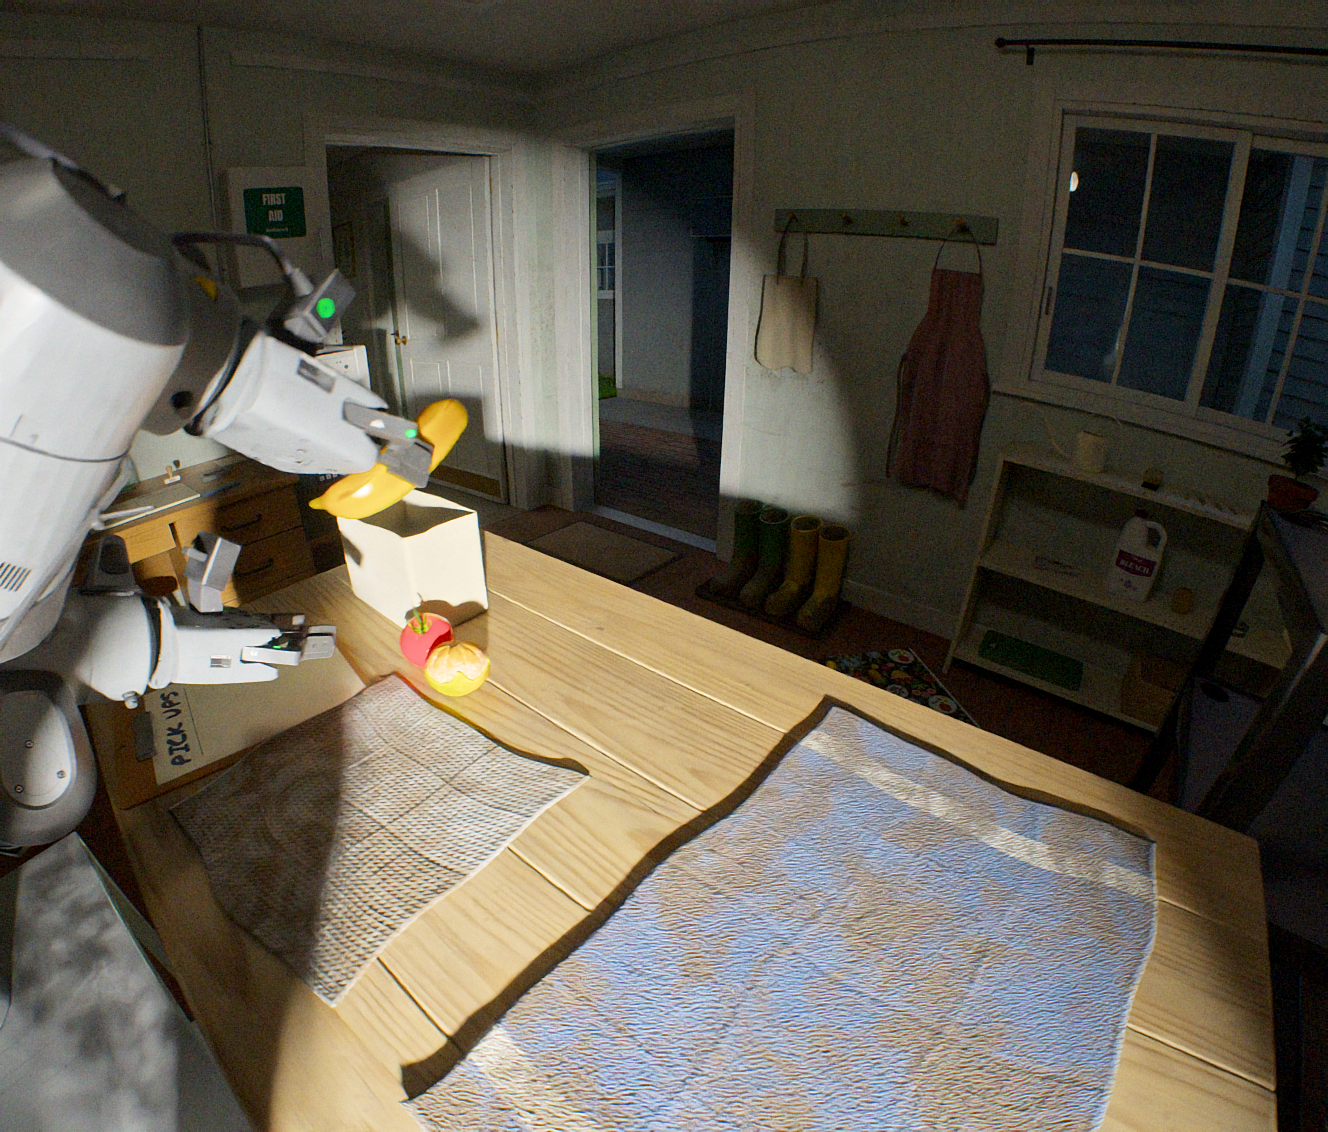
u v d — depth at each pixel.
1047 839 0.481
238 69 1.584
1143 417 1.604
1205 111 1.126
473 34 1.929
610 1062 0.335
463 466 3.797
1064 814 0.504
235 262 1.819
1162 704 1.659
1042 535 1.993
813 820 0.523
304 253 1.986
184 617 0.416
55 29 1.100
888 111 1.716
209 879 0.431
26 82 1.112
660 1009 0.369
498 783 0.563
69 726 0.294
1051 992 0.354
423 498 0.861
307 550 2.005
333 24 1.645
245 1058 0.309
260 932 0.396
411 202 3.151
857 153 1.854
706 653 0.768
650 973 0.394
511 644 0.780
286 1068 0.309
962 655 2.103
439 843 0.495
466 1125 0.291
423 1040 0.342
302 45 1.706
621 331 6.517
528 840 0.506
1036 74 1.373
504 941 0.417
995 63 1.430
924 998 0.365
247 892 0.427
